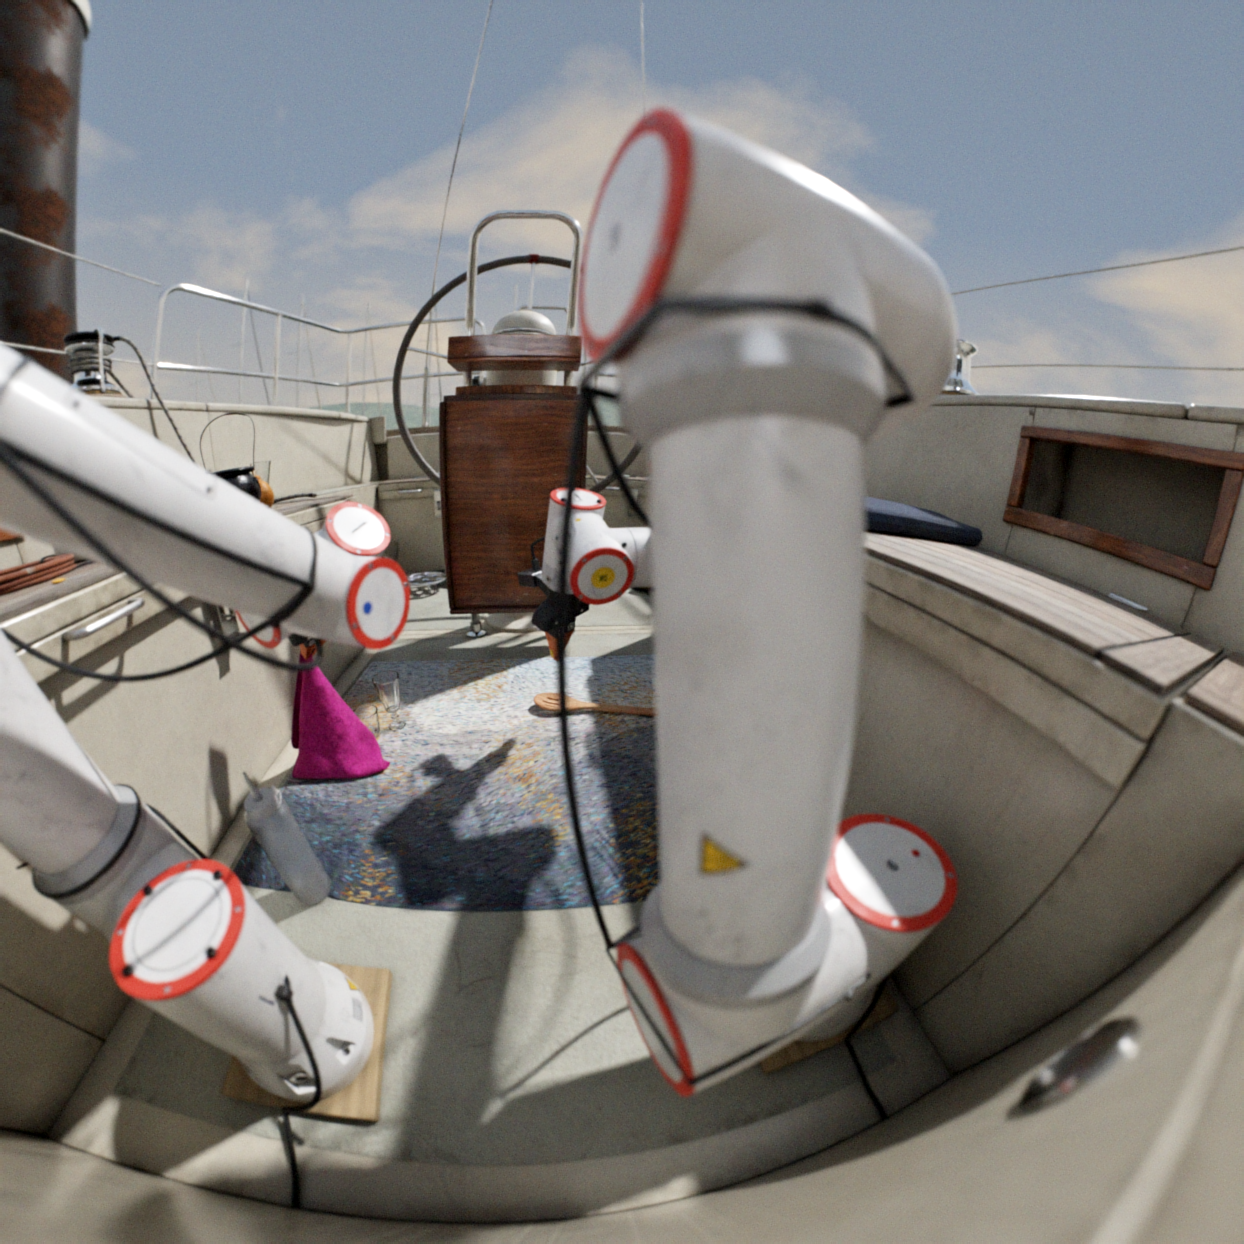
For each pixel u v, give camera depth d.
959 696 0.309
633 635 1.215
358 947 0.331
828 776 0.148
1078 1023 0.101
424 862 0.463
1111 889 0.140
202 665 0.412
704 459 0.132
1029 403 0.532
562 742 0.216
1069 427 0.457
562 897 0.447
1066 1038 0.095
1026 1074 0.091
